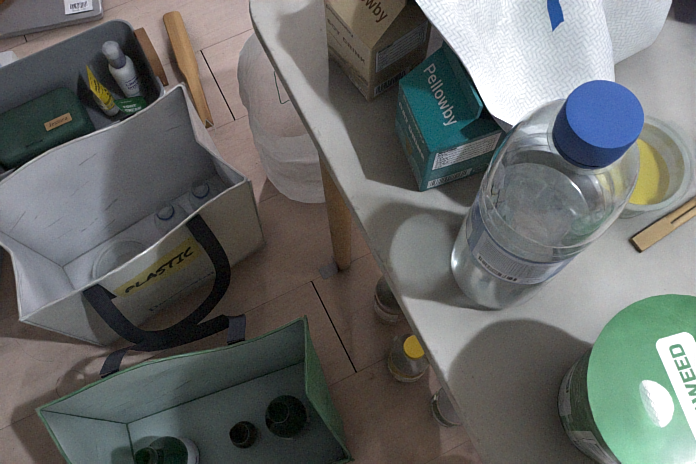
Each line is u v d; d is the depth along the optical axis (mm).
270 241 1221
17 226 1037
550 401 422
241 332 884
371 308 1176
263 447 1099
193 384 1077
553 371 429
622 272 450
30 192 998
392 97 498
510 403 422
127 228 1232
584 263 453
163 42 1370
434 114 406
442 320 441
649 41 478
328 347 1154
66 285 1182
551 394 424
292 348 1047
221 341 1160
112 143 1017
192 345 1158
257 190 1255
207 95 1326
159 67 1158
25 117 1232
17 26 1368
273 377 1137
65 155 976
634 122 250
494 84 401
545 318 440
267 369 1122
